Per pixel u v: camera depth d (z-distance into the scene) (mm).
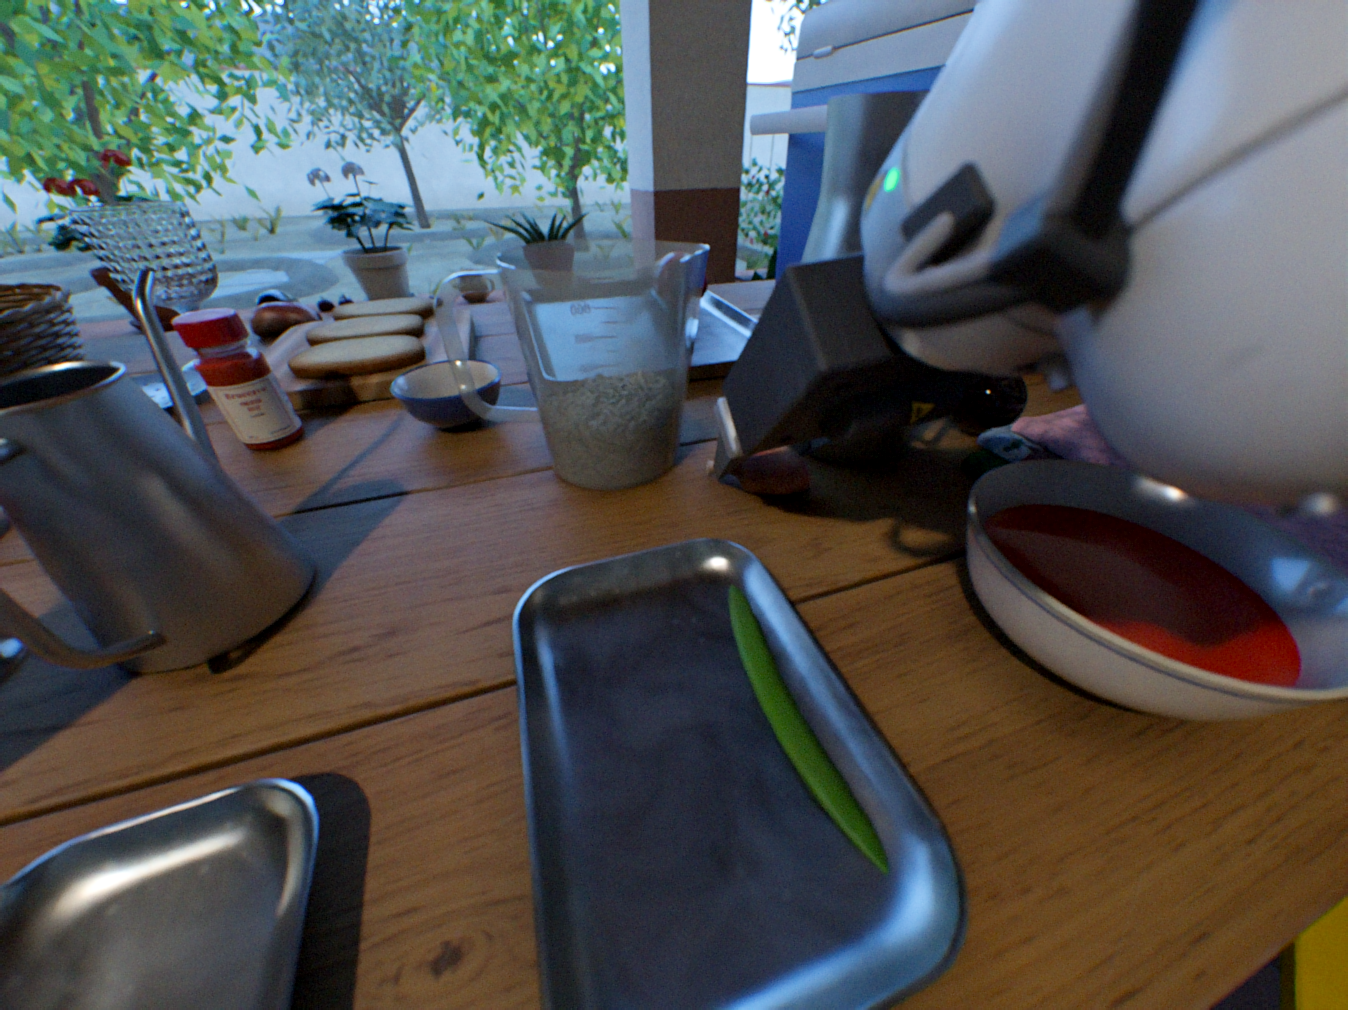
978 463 345
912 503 324
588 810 169
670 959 137
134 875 151
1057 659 181
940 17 438
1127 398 74
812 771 176
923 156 104
